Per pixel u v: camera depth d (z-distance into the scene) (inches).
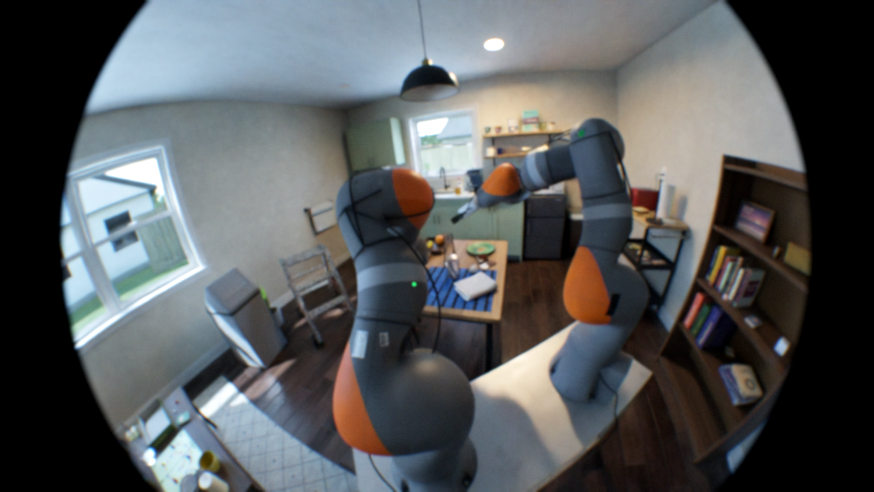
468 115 114.96
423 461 12.67
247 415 41.81
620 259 92.59
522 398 24.00
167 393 38.96
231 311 49.44
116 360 25.28
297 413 45.08
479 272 48.52
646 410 33.40
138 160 36.70
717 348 26.73
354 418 10.31
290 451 35.12
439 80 33.50
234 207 71.76
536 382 25.71
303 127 100.76
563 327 64.94
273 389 51.36
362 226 15.94
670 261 53.10
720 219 27.37
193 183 55.23
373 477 16.68
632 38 45.16
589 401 21.03
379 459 18.62
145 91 27.75
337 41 50.01
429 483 12.77
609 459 27.39
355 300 93.76
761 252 16.23
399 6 39.44
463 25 51.04
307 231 108.95
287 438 38.05
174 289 49.03
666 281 56.30
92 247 23.37
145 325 37.76
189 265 56.64
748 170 17.81
